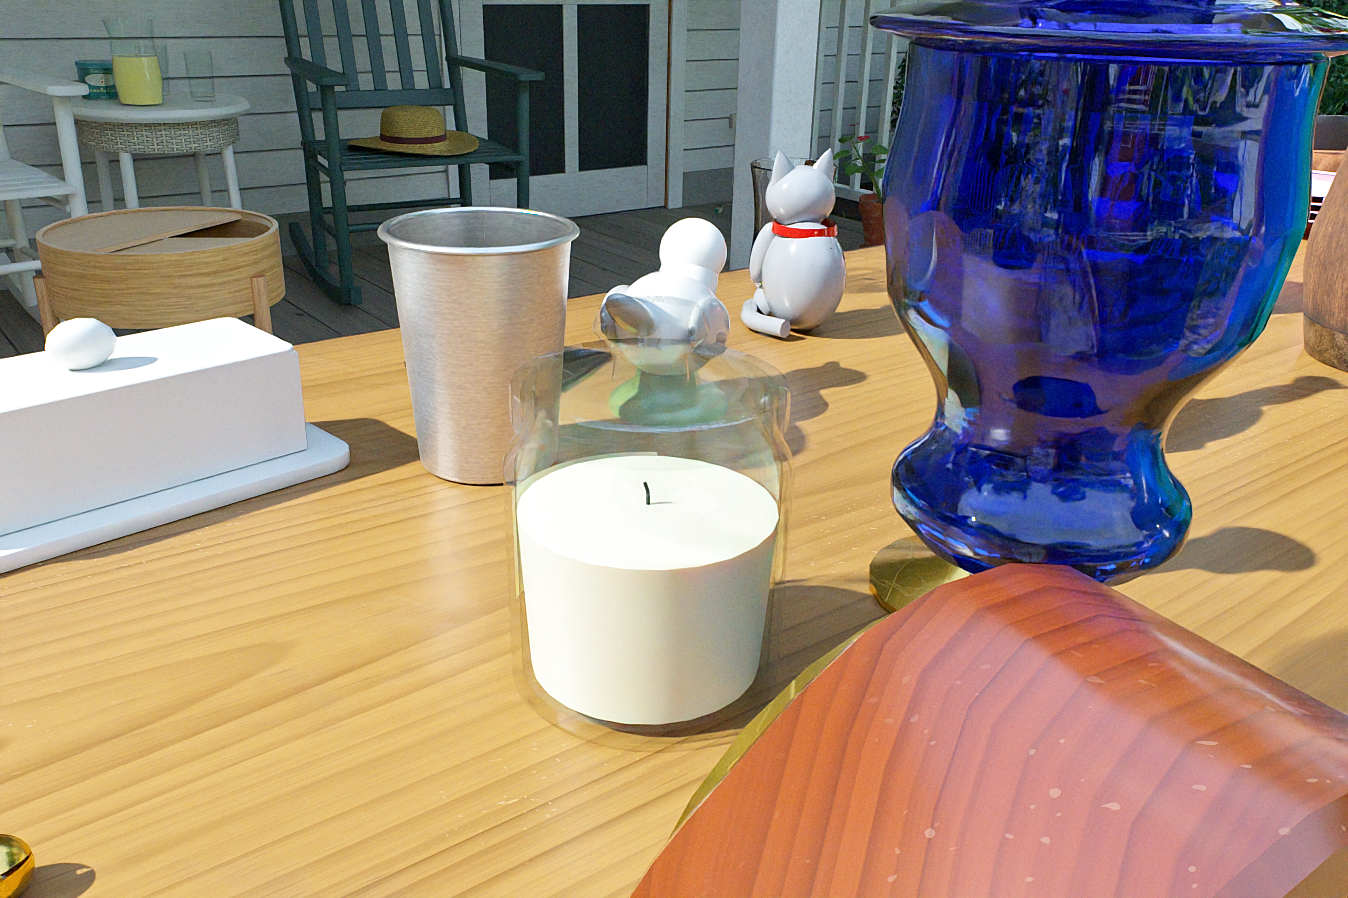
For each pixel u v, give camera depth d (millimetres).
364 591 446
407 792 341
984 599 161
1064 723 139
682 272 609
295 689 387
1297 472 575
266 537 484
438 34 4000
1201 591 463
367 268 3802
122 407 481
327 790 341
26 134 3365
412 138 3291
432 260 488
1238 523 521
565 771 351
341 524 497
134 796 337
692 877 148
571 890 307
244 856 316
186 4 3505
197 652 405
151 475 498
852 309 821
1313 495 551
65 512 477
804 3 2232
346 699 382
